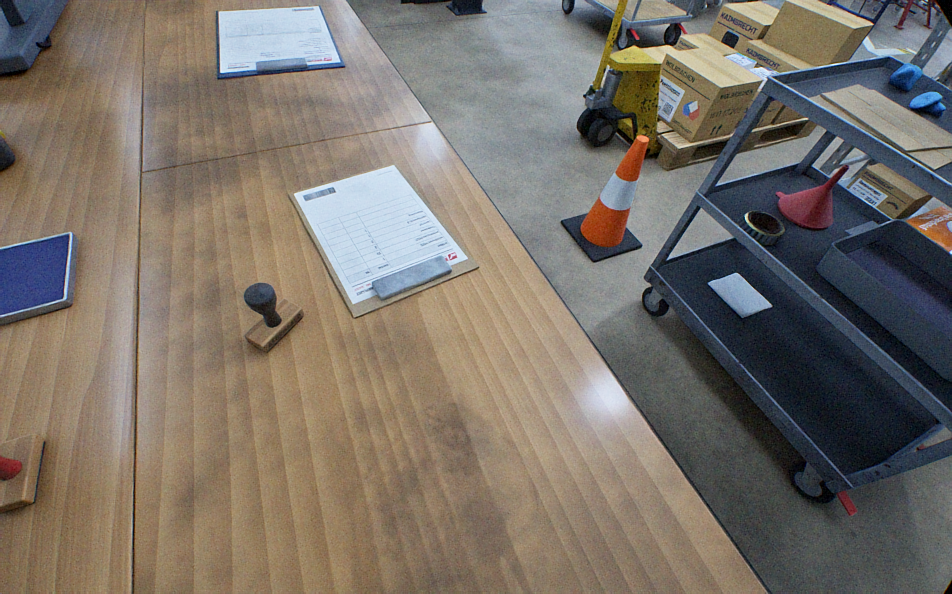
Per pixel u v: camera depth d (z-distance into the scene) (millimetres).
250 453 353
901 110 962
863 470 1061
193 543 311
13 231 486
